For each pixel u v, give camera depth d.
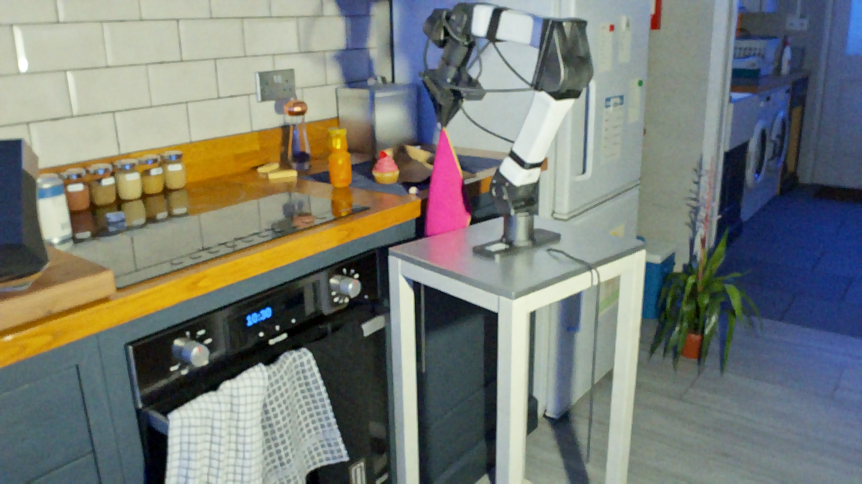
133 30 1.660
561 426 2.365
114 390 1.109
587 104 2.109
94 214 1.534
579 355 2.381
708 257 3.242
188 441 1.141
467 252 1.404
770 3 5.216
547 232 1.489
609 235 1.495
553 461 2.178
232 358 1.278
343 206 1.557
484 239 1.484
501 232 1.530
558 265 1.321
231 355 1.275
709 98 3.010
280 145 2.075
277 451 1.300
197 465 1.153
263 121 2.020
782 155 5.087
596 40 2.087
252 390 1.227
